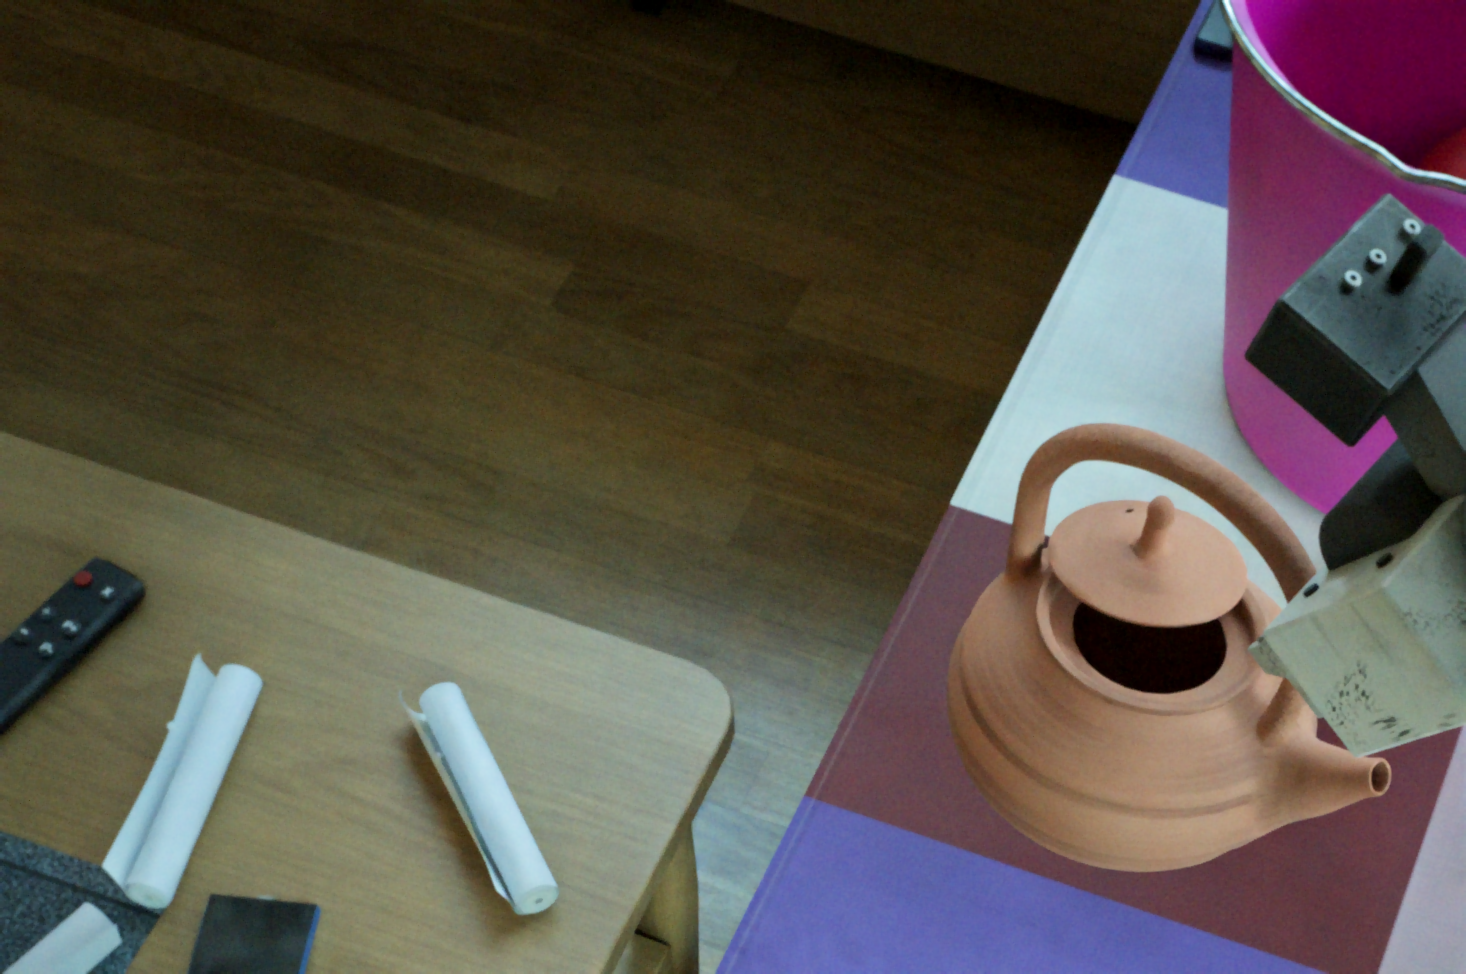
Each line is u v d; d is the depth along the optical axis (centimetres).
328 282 247.7
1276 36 137.7
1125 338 150.3
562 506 236.0
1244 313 138.1
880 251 254.7
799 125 262.8
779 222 255.8
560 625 177.5
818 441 242.0
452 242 251.4
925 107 265.3
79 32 262.4
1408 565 81.1
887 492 239.4
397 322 245.8
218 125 257.2
